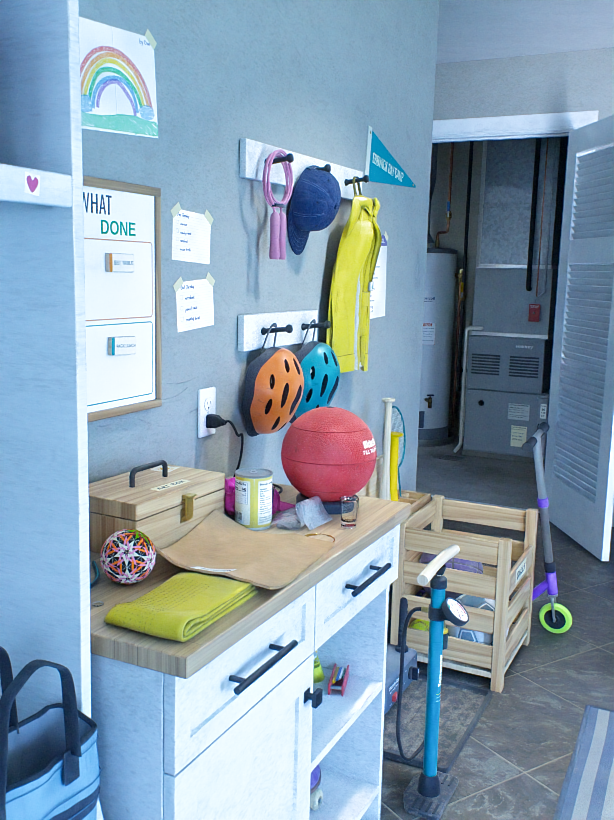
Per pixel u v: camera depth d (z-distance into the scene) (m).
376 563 1.873
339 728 1.816
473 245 6.768
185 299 1.917
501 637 2.719
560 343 4.496
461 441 6.317
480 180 6.679
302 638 1.554
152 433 1.854
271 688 1.447
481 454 6.238
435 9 3.201
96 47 1.590
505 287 6.063
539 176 5.903
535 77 4.487
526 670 2.906
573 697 2.732
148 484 1.643
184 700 1.203
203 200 1.948
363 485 1.860
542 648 3.080
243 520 1.721
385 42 2.807
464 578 2.752
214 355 2.049
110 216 1.643
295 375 2.162
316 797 1.950
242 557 1.544
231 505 1.755
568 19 3.857
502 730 2.524
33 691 1.233
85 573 1.174
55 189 1.057
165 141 1.803
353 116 2.637
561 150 5.873
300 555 1.566
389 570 1.930
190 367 1.962
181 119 1.846
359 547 1.691
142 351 1.770
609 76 4.332
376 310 2.952
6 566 1.224
